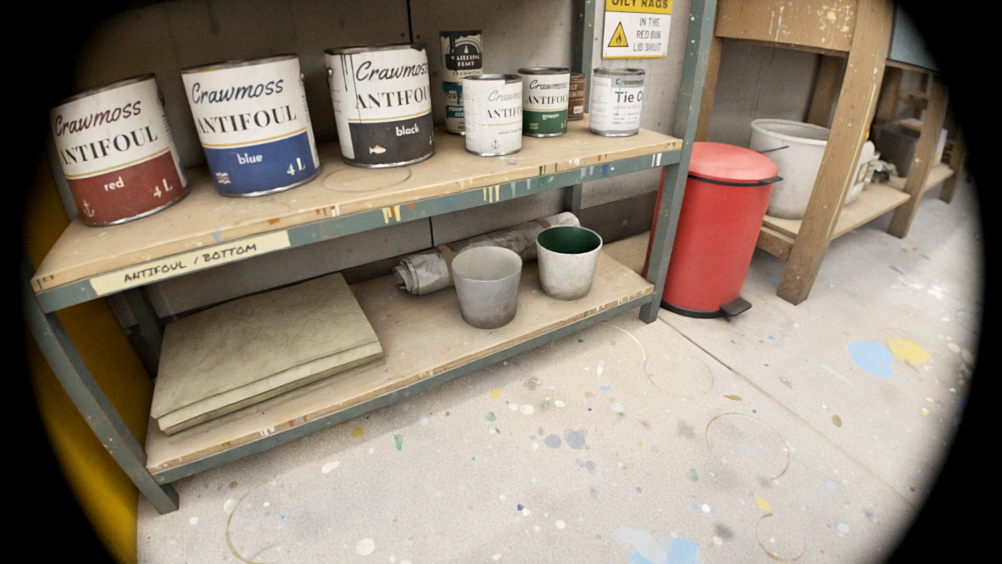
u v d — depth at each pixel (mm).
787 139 1143
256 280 980
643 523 677
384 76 654
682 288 1129
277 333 801
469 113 757
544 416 880
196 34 707
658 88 1308
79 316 679
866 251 1470
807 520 653
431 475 766
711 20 761
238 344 777
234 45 749
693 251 1066
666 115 1378
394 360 846
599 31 1116
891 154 1662
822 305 1188
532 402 913
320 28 809
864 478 705
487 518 695
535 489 740
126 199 549
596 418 873
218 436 680
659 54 1242
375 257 1106
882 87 2106
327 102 882
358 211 611
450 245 1059
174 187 611
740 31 1125
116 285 488
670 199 951
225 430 692
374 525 682
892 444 760
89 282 468
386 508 710
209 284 928
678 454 791
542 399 920
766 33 1061
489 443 825
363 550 644
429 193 653
